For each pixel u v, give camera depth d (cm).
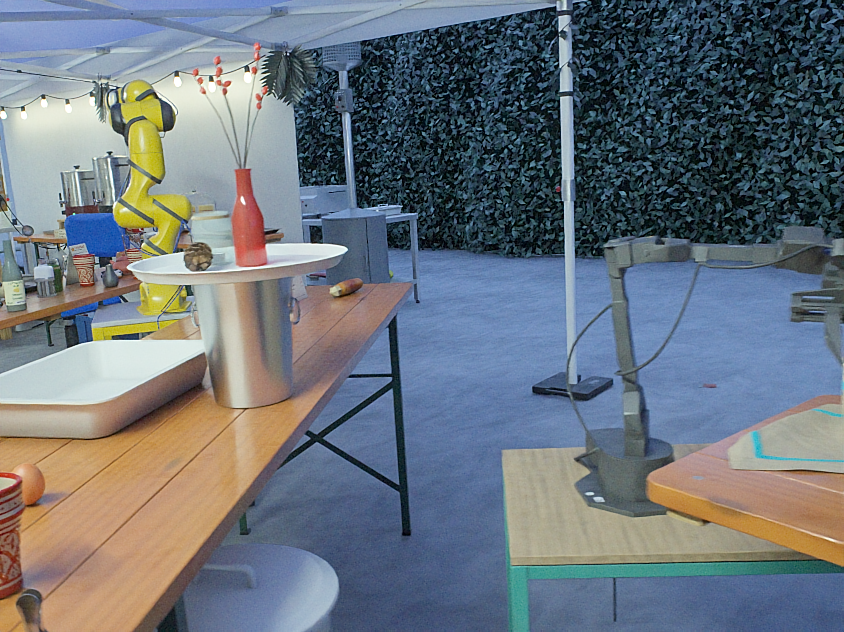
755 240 792.4
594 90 852.3
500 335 543.0
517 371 453.6
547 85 861.1
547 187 882.2
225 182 560.8
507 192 888.1
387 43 1024.8
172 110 287.7
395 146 995.3
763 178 746.8
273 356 146.0
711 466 109.2
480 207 903.1
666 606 217.6
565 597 224.7
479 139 896.3
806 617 209.2
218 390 147.5
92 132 650.2
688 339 503.7
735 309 585.4
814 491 99.9
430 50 943.0
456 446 344.0
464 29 903.3
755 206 761.6
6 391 148.3
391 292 260.9
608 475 144.4
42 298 289.7
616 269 139.4
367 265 570.6
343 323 216.6
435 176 983.8
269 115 521.3
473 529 268.0
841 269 121.3
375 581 238.8
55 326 660.7
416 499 293.7
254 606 114.0
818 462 107.6
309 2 481.6
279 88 493.1
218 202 569.3
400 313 637.0
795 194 742.6
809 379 408.9
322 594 117.6
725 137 779.6
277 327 145.5
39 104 692.5
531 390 416.9
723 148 768.6
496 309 631.3
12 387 149.9
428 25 434.1
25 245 695.7
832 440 115.4
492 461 325.3
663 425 355.1
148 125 277.4
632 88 831.0
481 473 313.9
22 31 604.9
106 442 132.6
